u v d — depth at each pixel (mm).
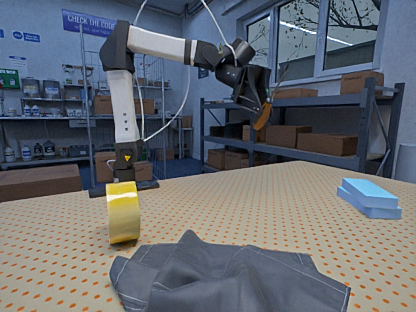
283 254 364
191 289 237
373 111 1986
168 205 567
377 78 1700
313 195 641
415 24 1716
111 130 4587
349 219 493
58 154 4165
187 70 4946
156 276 262
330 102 1759
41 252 370
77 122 3674
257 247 379
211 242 402
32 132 3920
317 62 2486
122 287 277
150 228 451
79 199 601
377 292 291
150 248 379
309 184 744
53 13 3847
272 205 570
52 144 3817
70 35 4009
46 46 3858
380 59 1984
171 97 5157
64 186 2039
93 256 360
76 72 4132
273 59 3036
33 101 3869
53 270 328
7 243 397
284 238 416
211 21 4011
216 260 349
